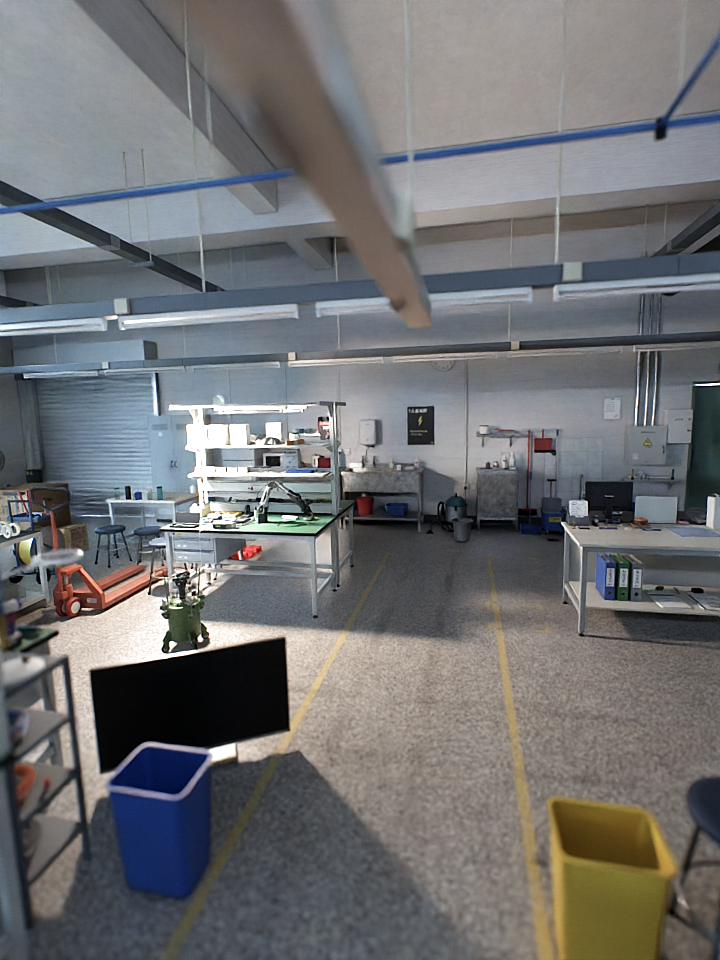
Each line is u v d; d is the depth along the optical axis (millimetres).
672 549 3649
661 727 2782
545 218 6962
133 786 1985
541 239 7009
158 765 2053
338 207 926
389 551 6363
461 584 5111
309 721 2911
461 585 5082
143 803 1806
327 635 4021
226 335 8180
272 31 494
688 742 2654
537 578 5236
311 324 7860
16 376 8902
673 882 1881
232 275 8018
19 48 3560
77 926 1771
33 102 4172
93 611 4631
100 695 2383
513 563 5756
